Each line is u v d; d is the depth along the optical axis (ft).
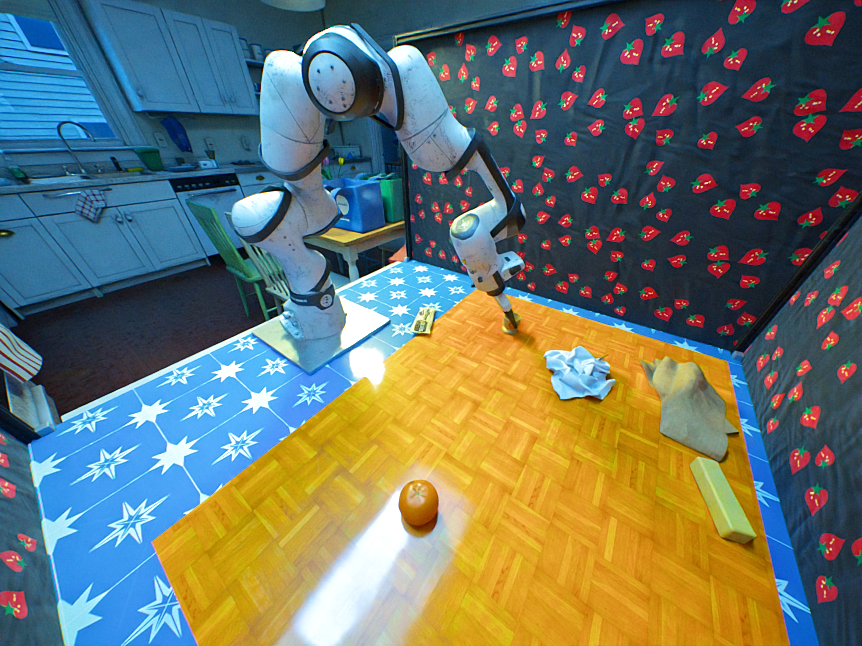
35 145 7.661
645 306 2.815
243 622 1.145
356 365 2.419
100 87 8.121
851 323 1.546
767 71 1.781
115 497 1.543
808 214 1.952
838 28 1.583
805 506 1.381
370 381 2.254
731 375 2.326
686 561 1.311
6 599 1.030
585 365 2.284
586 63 2.242
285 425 1.923
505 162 2.945
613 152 2.402
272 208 1.939
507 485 1.592
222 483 1.605
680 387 1.963
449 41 2.723
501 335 2.767
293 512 1.477
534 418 1.965
